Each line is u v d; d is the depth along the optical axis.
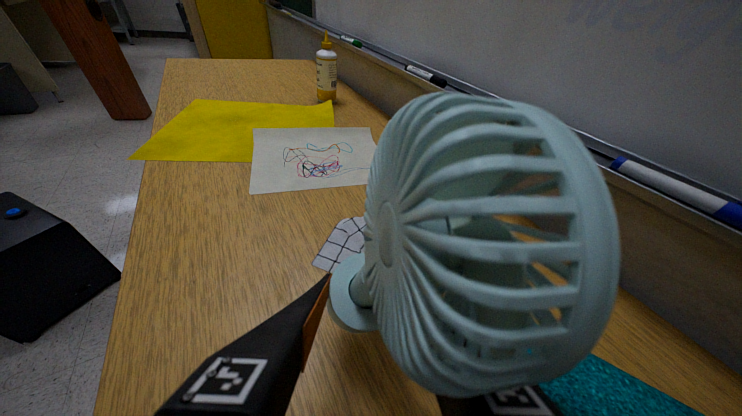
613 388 0.185
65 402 0.721
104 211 1.270
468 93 0.502
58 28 1.565
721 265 0.280
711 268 0.287
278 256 0.323
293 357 0.101
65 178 1.420
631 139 0.308
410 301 0.066
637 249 0.340
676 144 0.278
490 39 0.430
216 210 0.373
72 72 2.645
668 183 0.267
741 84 0.234
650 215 0.320
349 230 0.365
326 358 0.241
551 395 0.189
